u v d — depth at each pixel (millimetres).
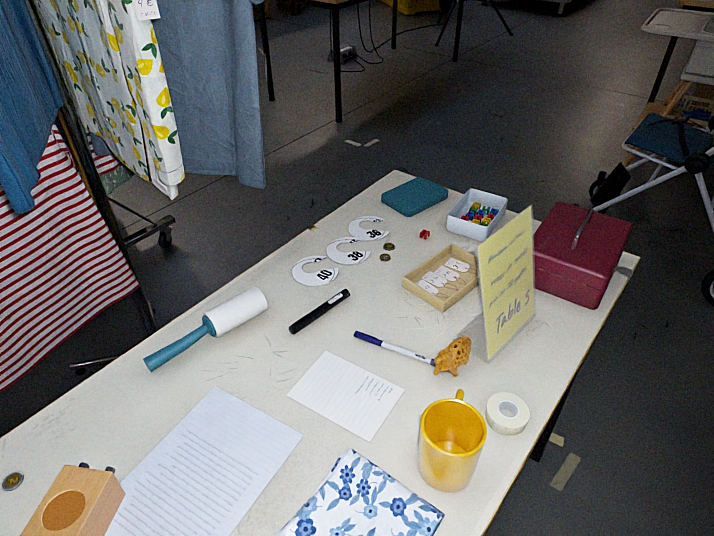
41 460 690
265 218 2459
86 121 1177
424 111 3434
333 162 2891
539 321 878
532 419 728
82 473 611
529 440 702
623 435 1525
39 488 660
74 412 749
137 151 1027
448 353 743
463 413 648
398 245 1053
